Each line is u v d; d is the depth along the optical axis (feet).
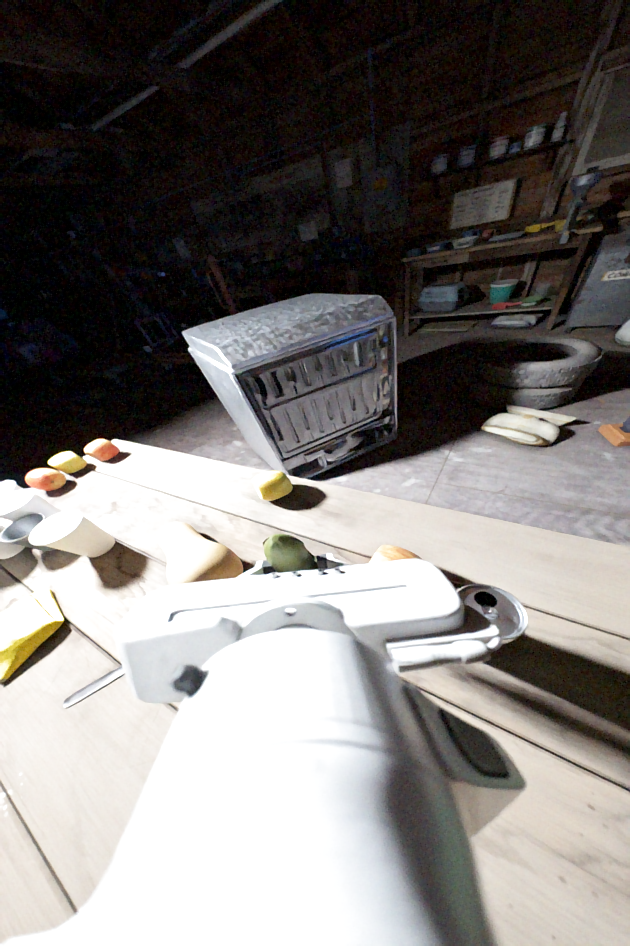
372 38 7.028
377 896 0.166
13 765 1.124
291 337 3.529
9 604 1.728
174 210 12.102
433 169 7.971
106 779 1.043
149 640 0.475
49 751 1.138
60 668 1.380
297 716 0.260
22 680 1.369
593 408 5.654
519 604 0.825
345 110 8.176
